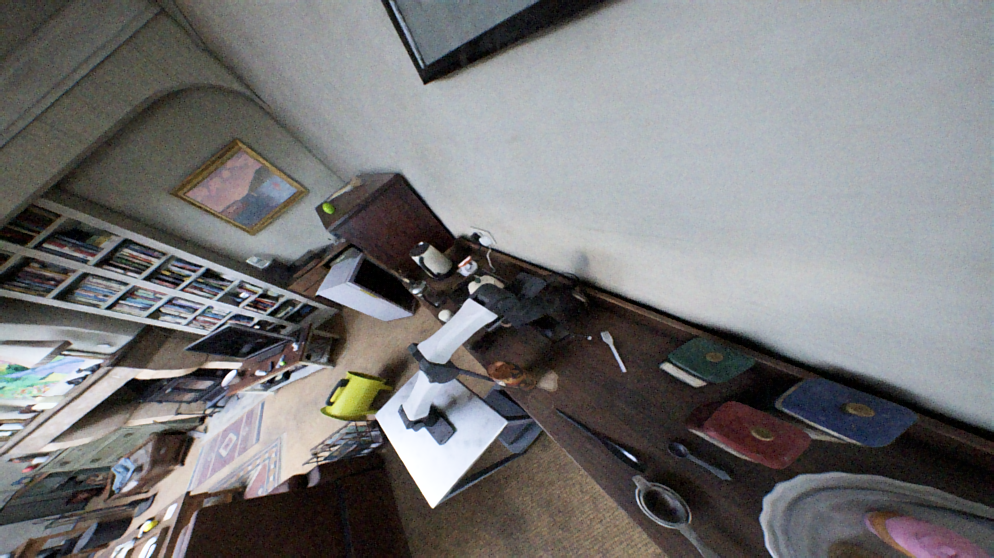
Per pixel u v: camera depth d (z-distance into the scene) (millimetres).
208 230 2333
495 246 976
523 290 443
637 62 214
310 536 958
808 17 145
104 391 2083
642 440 470
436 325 2183
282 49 701
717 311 426
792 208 230
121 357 2050
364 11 372
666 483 421
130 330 2286
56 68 1234
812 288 282
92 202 1882
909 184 173
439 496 565
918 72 138
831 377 381
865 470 339
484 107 378
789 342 377
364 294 2000
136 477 2675
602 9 200
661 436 460
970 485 300
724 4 160
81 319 2090
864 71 148
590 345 629
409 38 339
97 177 1812
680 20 178
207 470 2534
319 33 505
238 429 2736
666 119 235
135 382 2651
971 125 141
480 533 1126
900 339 266
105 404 2645
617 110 257
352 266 1959
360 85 578
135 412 2752
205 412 3257
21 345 1704
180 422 3091
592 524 972
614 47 215
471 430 623
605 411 527
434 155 637
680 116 226
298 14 496
